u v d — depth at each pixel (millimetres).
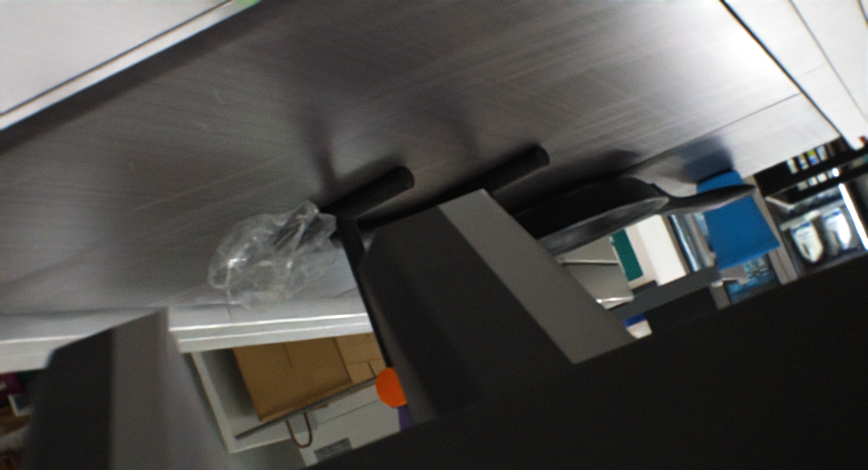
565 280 89
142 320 108
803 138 1968
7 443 4639
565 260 3073
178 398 98
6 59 643
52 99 710
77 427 92
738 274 4349
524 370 79
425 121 1047
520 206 1590
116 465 85
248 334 1578
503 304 88
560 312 84
